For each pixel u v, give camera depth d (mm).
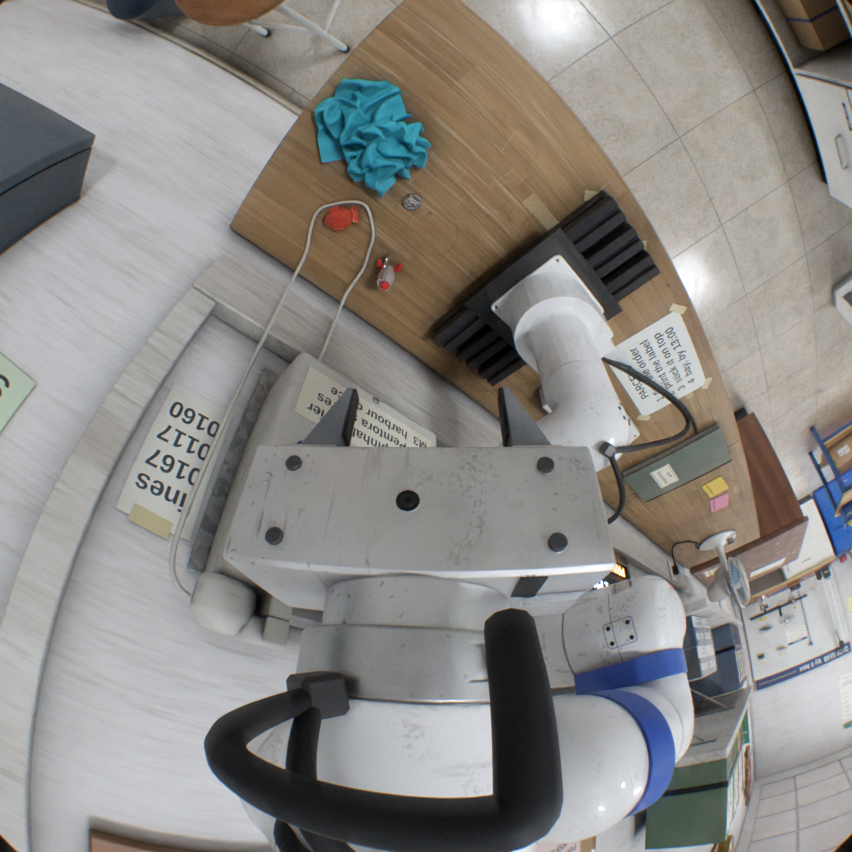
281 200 463
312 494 123
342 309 619
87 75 357
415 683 78
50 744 109
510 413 176
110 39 433
